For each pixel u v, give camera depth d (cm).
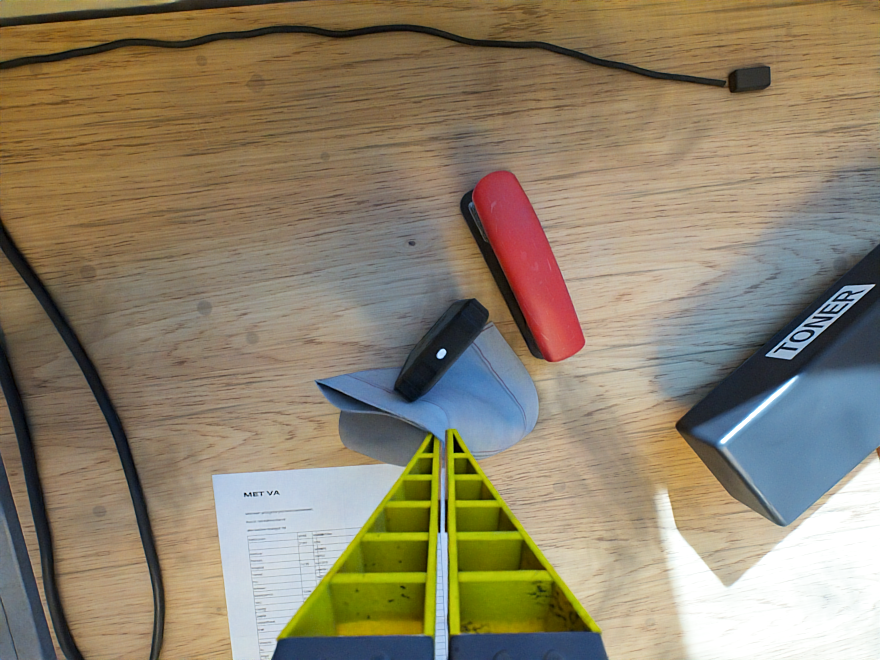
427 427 16.2
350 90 28.6
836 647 36.6
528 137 29.8
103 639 31.9
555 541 33.6
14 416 28.9
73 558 31.0
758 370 27.7
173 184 28.5
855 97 31.2
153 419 30.3
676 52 29.9
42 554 30.1
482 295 30.9
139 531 30.5
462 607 10.2
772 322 32.7
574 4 29.0
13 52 27.0
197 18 27.5
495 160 29.9
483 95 29.3
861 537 35.5
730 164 31.1
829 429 25.5
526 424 30.0
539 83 29.5
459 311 18.2
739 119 30.7
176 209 28.7
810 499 25.8
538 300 25.9
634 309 31.8
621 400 32.6
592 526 33.7
